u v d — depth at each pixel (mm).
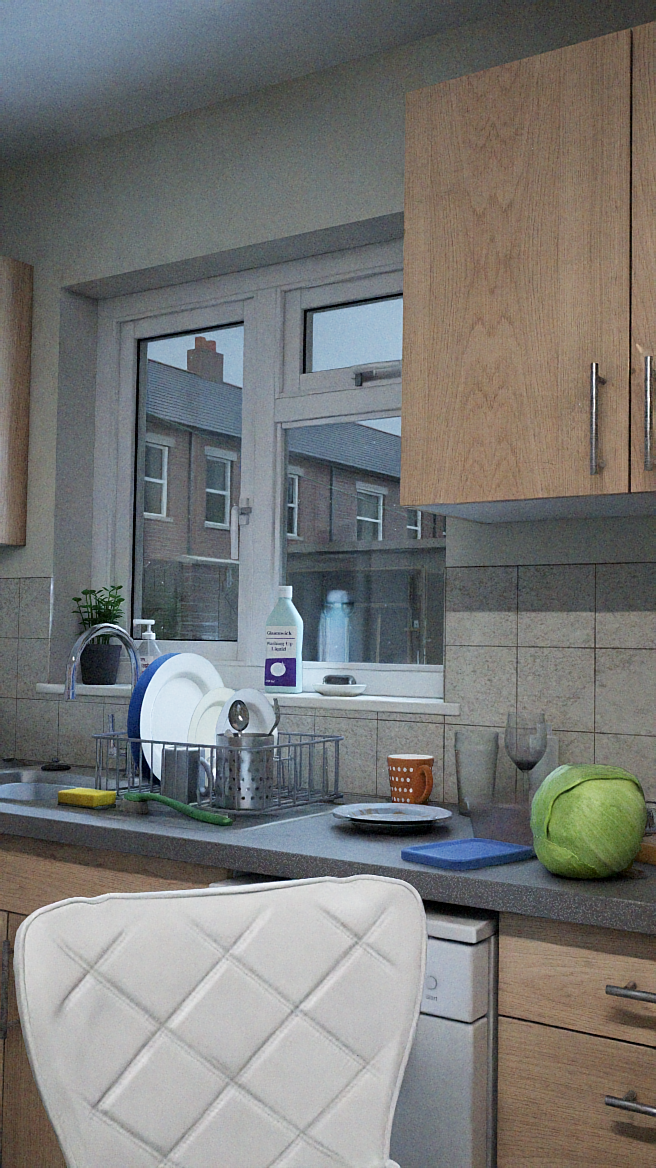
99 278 2857
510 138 1892
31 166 3014
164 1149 1169
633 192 1772
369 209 2424
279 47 2419
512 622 2193
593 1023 1480
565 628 2134
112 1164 1133
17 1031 2063
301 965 1266
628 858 1526
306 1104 1239
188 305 2866
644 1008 1444
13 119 2776
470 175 1930
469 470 1905
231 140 2642
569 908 1463
